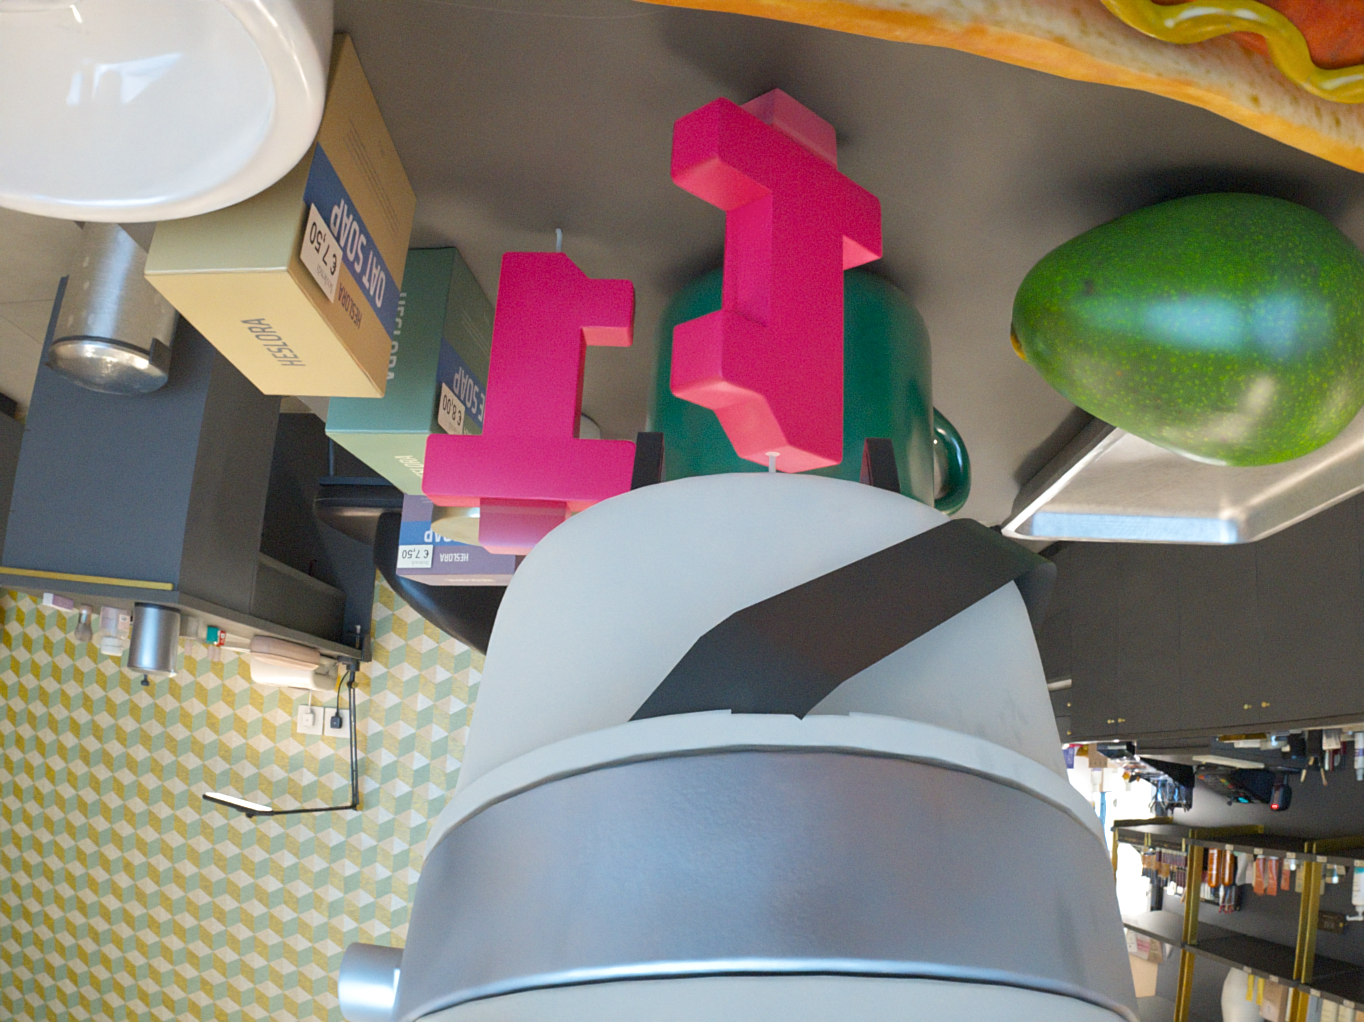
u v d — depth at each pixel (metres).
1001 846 0.079
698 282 0.290
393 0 0.183
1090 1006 0.073
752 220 0.206
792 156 0.210
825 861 0.074
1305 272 0.201
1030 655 0.123
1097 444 0.379
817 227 0.213
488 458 0.260
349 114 0.201
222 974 2.702
